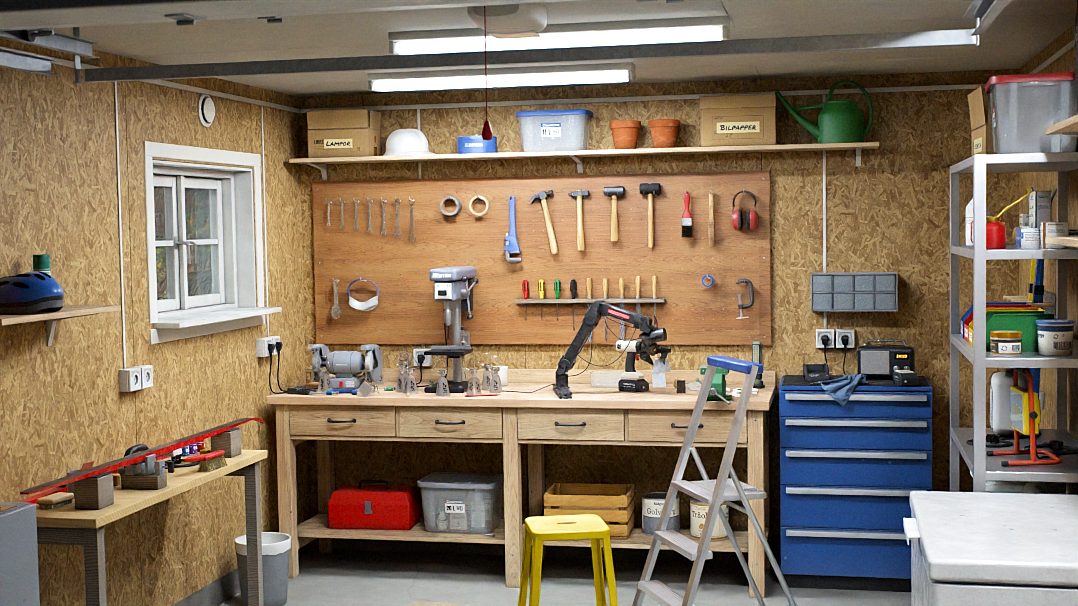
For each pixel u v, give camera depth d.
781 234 6.665
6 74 4.635
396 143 6.830
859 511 6.211
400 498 6.741
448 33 4.807
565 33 4.741
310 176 7.165
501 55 3.957
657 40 4.665
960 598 3.408
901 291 6.559
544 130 6.660
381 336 7.103
